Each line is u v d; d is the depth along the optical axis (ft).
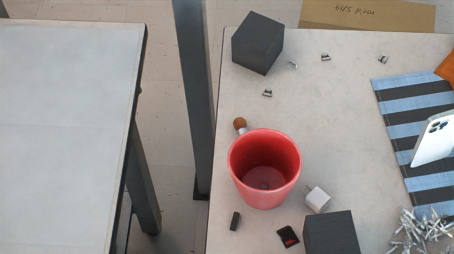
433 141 3.355
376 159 3.603
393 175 3.553
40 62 3.966
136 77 3.902
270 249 3.358
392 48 3.973
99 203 3.500
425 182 3.517
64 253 3.365
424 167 3.562
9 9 7.675
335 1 5.504
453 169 3.552
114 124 3.741
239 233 3.404
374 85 3.831
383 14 5.425
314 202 3.388
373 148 3.637
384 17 5.410
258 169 3.557
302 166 3.590
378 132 3.687
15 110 3.800
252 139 3.380
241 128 3.647
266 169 3.555
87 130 3.724
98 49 4.007
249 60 3.839
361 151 3.629
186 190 6.483
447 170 3.550
